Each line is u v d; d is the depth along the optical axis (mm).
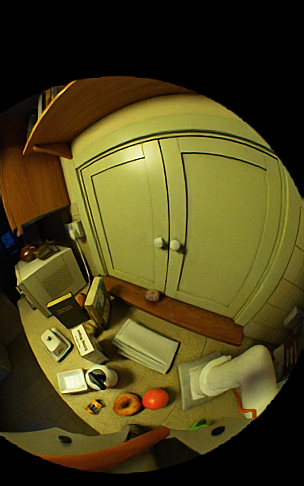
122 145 192
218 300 313
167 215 282
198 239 268
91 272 779
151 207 303
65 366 348
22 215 329
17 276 473
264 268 136
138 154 199
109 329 479
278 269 86
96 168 297
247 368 56
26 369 903
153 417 152
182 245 307
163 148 153
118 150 214
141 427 124
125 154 216
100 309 425
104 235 498
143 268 481
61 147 231
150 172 224
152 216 321
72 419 444
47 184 354
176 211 258
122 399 216
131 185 290
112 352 390
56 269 550
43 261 528
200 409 116
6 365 762
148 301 476
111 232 472
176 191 222
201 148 98
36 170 277
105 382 225
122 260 536
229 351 241
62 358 378
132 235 416
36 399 564
